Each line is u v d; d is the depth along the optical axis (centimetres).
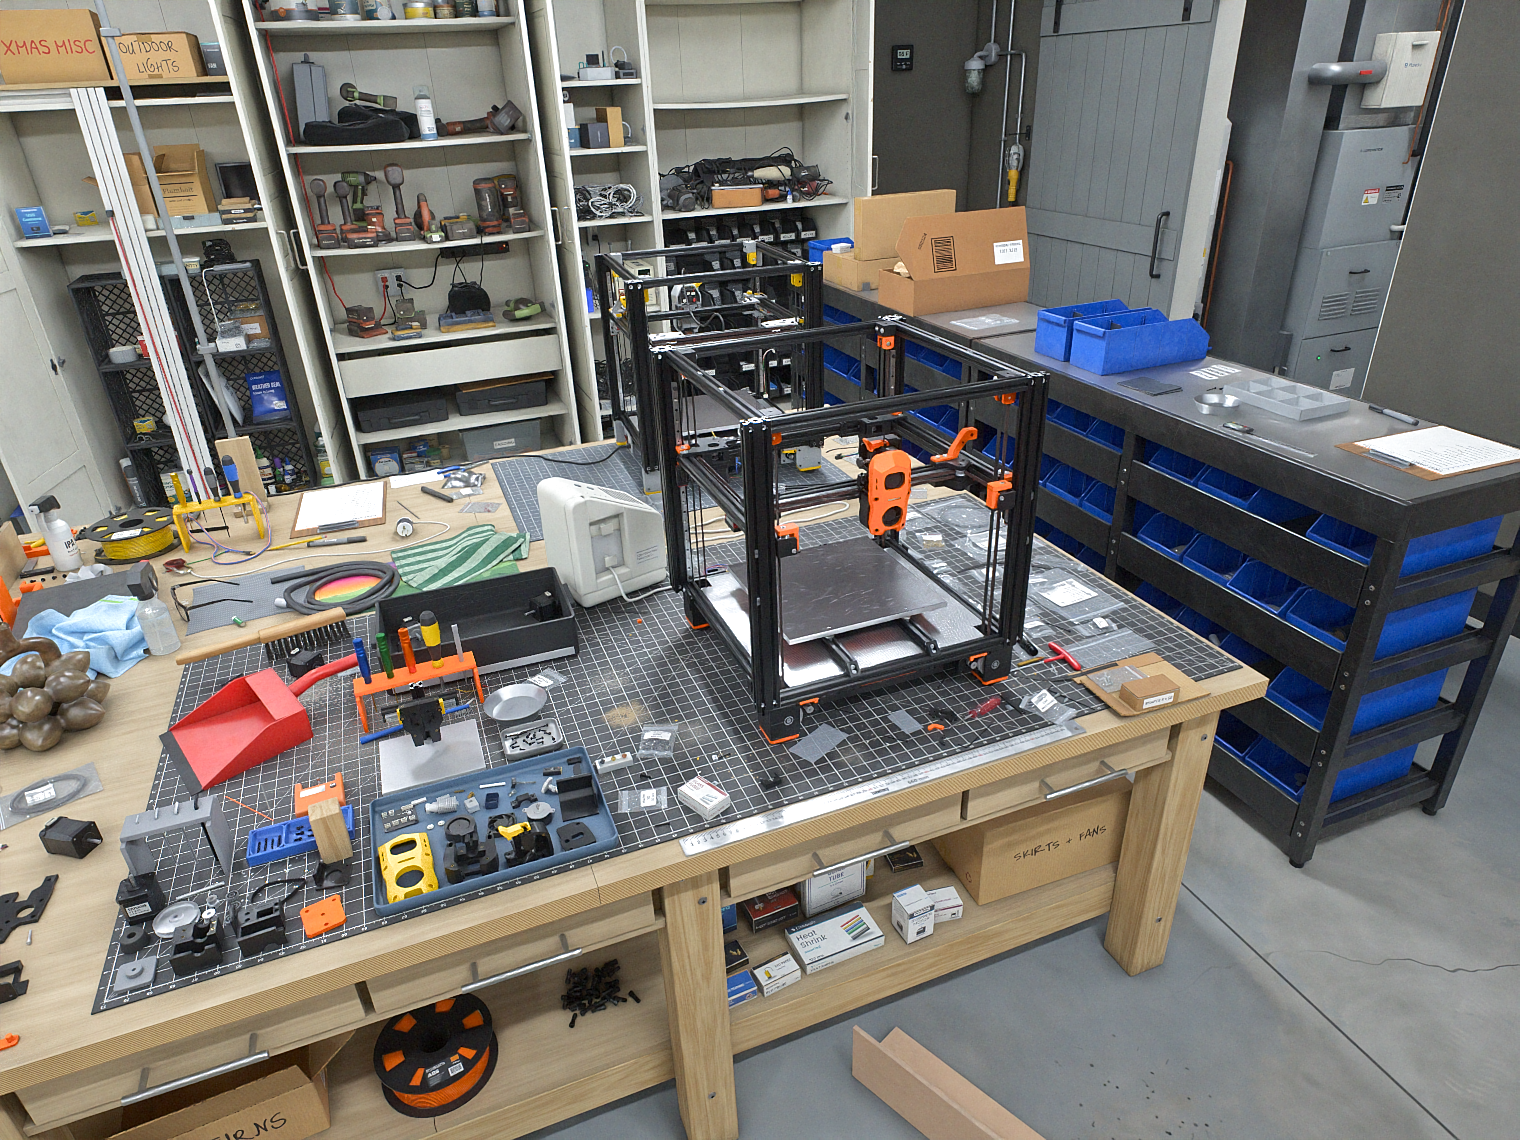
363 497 262.1
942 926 190.8
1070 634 184.3
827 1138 175.3
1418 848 233.1
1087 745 157.9
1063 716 160.9
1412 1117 174.4
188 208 383.0
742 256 510.8
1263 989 199.6
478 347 428.4
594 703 170.1
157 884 130.3
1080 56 437.0
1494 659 220.3
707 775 151.2
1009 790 163.0
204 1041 124.1
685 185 464.4
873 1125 177.1
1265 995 198.3
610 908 140.6
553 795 148.0
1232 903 220.2
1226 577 248.8
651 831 140.4
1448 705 229.7
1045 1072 185.1
